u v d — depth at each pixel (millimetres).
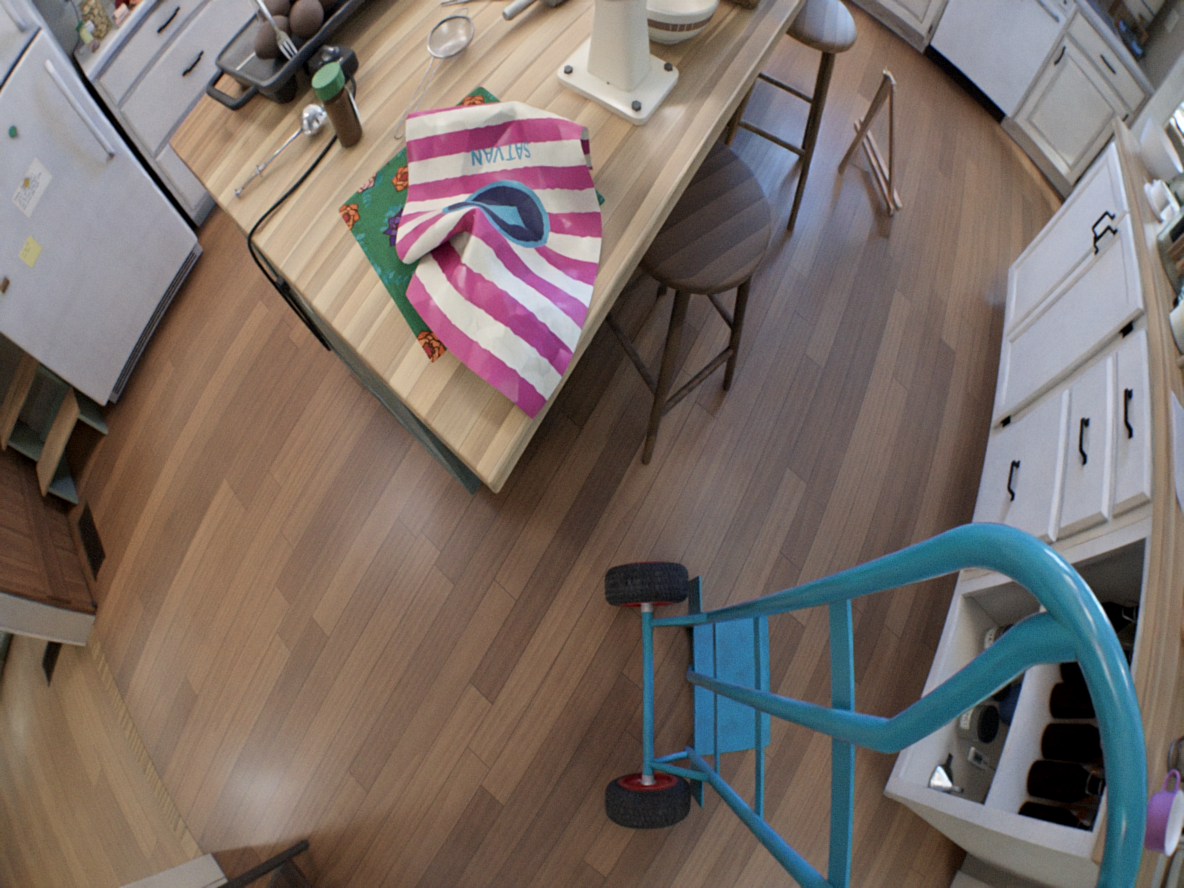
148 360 1607
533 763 1196
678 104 607
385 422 1472
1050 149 1594
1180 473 412
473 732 1222
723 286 832
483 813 1159
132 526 1405
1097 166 848
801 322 1512
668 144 586
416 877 1104
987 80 1695
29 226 854
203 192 1660
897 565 331
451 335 485
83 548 1383
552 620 1299
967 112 1854
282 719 1227
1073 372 869
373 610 1318
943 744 999
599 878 1099
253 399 1520
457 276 482
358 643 1292
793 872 454
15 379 1142
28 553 1040
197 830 1104
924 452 1372
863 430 1403
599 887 1091
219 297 1658
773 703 576
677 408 1447
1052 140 1554
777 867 1072
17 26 509
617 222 553
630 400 1459
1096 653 127
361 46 690
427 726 1228
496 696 1248
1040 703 690
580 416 1452
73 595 1203
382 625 1306
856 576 399
